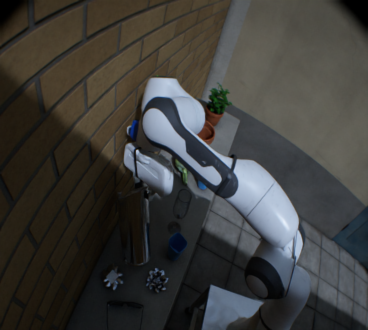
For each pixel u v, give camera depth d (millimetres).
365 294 2052
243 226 1999
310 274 1968
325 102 1300
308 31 993
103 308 861
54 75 285
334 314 1858
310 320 1783
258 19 1098
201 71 1315
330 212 1967
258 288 545
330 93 1228
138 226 759
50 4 183
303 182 1903
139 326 866
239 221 2010
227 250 1874
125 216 737
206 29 957
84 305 847
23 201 350
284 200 490
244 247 1919
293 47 1136
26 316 476
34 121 295
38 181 376
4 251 333
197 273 1745
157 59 643
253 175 486
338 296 1948
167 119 463
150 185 681
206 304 1142
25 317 471
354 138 1348
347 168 1560
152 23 480
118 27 368
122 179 855
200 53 1078
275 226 490
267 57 1283
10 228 334
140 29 449
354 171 1536
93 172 599
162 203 1099
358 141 1342
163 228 1050
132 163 713
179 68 892
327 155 1592
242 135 1863
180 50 786
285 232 487
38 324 557
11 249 355
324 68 1124
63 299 707
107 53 392
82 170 535
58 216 501
